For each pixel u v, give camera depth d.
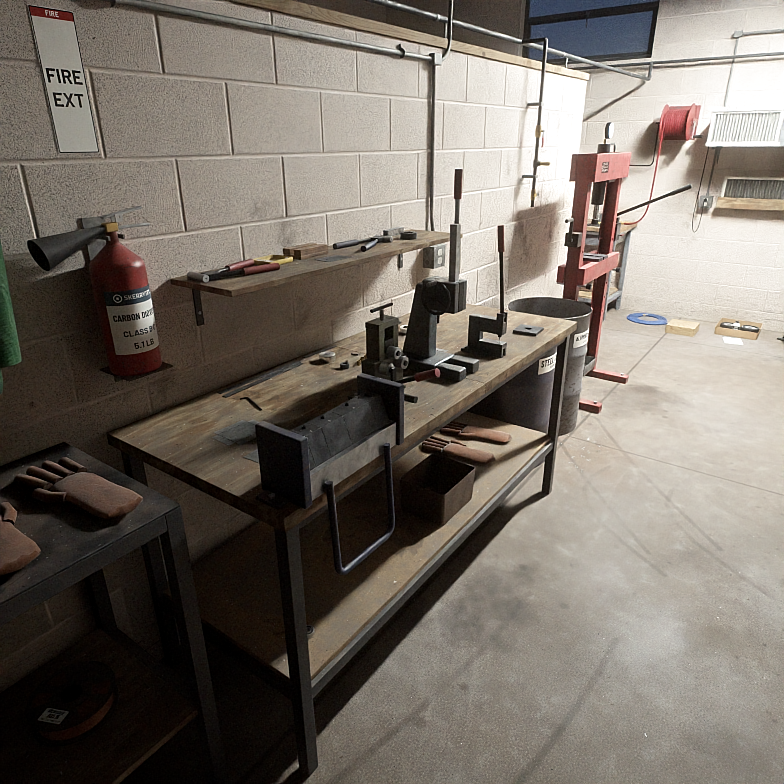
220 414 1.727
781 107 4.481
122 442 1.582
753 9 4.720
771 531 2.615
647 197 5.613
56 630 1.649
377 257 2.026
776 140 4.571
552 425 2.760
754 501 2.833
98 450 1.630
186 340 1.785
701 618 2.143
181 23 1.550
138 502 1.238
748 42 4.804
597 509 2.779
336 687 1.881
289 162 1.959
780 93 4.788
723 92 5.009
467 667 1.950
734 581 2.321
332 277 2.265
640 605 2.204
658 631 2.087
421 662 1.969
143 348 1.518
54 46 1.321
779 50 4.706
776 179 4.915
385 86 2.267
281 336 2.115
